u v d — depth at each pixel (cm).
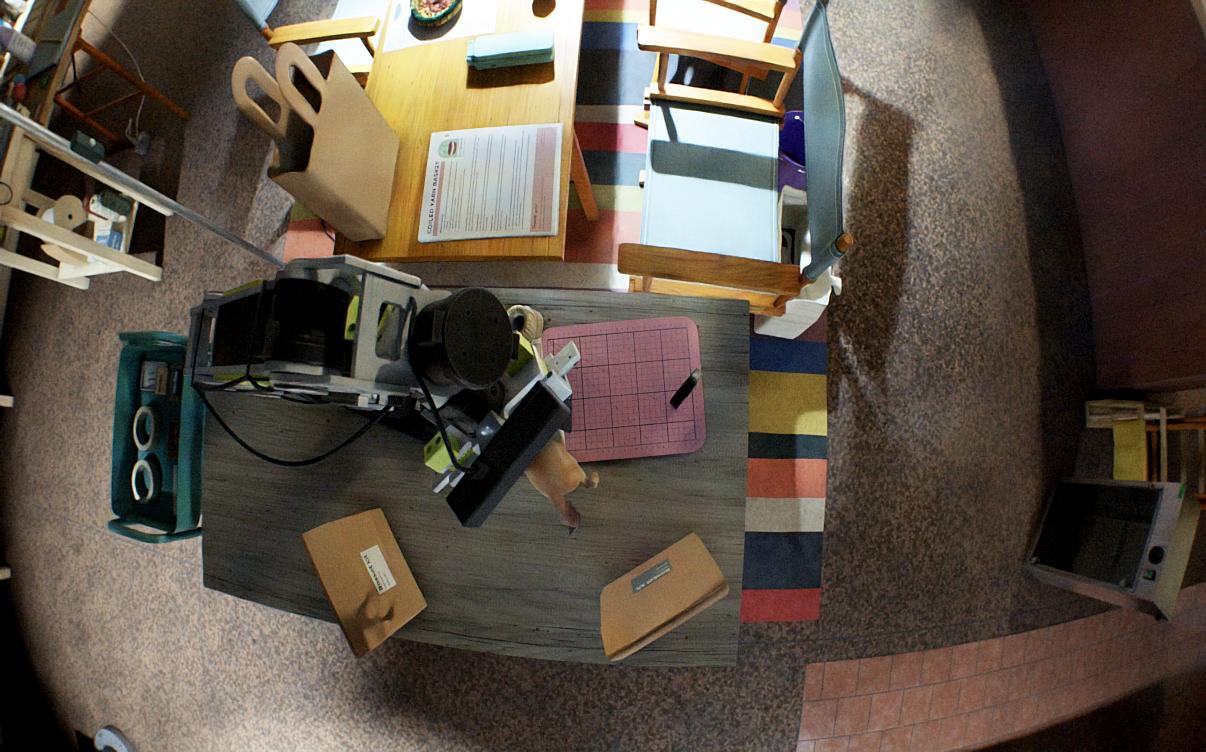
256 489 79.7
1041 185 161.3
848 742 143.5
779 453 152.9
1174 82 97.1
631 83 164.7
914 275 157.6
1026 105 165.0
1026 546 148.5
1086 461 150.8
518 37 80.7
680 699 146.3
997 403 153.4
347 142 65.0
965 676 144.5
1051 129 164.0
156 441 84.9
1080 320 156.0
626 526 78.9
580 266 158.6
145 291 161.0
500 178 81.9
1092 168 147.5
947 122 163.5
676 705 146.1
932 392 154.1
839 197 74.2
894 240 158.8
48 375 158.6
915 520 150.3
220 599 149.3
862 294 157.1
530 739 145.3
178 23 175.5
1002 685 143.6
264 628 148.5
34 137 87.5
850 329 156.1
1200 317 100.1
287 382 26.1
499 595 78.0
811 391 154.5
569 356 42.0
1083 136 149.9
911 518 150.4
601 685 147.0
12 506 152.4
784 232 159.1
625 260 91.9
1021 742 140.8
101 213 133.9
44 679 143.7
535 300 82.2
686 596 59.2
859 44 166.4
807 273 85.8
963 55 166.9
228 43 172.0
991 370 154.5
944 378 154.4
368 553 68.2
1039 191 161.1
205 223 90.9
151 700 144.7
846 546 150.0
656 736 145.2
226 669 146.8
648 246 92.1
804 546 150.2
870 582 148.8
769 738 144.5
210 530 79.0
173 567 150.3
